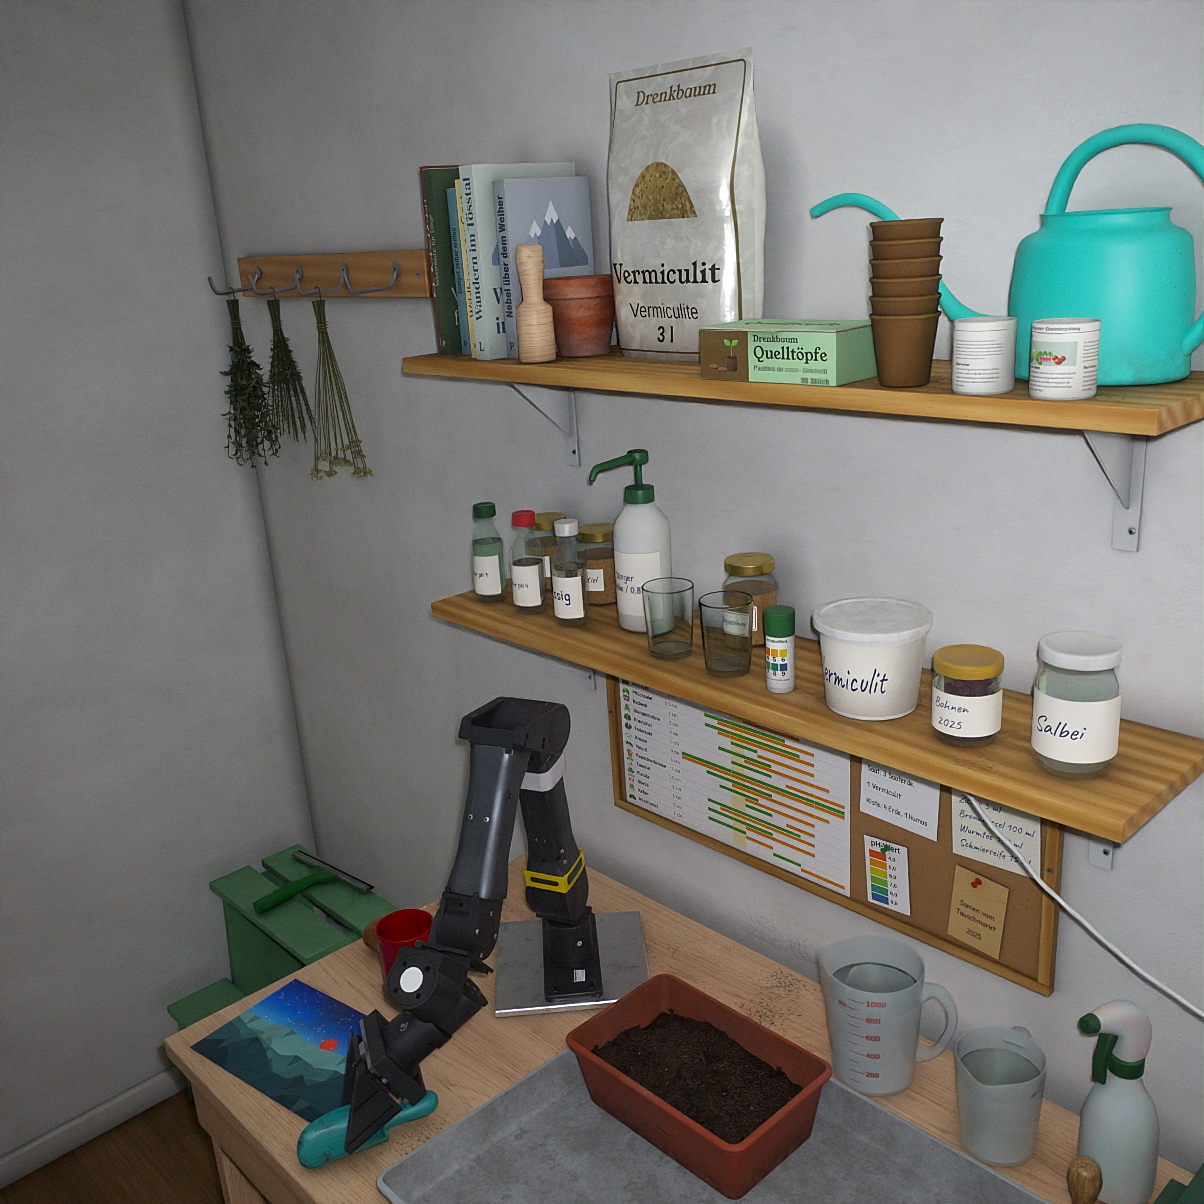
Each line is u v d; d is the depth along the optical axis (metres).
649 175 1.275
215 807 2.466
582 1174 1.256
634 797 1.743
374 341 1.949
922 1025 1.457
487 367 1.424
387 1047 1.283
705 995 1.384
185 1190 2.258
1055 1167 1.228
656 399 1.510
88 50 2.028
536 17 1.489
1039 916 1.279
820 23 1.201
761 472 1.414
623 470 1.590
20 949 2.240
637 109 1.303
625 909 1.735
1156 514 1.082
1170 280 0.933
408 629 2.111
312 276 2.007
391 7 1.693
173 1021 2.493
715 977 1.568
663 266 1.287
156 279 2.179
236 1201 1.602
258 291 1.986
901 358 1.024
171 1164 2.325
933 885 1.375
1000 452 1.180
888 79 1.163
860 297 1.251
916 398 1.005
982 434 1.189
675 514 1.540
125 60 2.071
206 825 2.460
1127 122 1.013
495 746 1.365
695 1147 1.213
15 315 2.027
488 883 1.328
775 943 1.615
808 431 1.347
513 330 1.446
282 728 2.541
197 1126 2.420
